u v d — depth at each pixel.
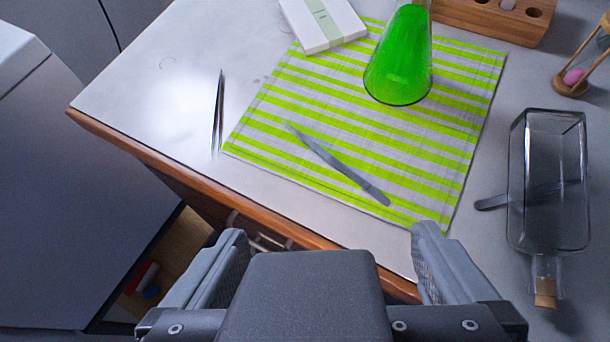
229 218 0.485
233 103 0.426
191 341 0.087
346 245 0.335
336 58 0.442
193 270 0.139
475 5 0.422
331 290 0.067
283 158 0.381
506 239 0.325
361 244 0.334
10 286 0.536
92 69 1.065
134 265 0.800
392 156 0.372
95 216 0.628
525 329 0.095
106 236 0.674
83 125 0.451
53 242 0.572
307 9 0.470
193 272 0.137
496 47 0.433
